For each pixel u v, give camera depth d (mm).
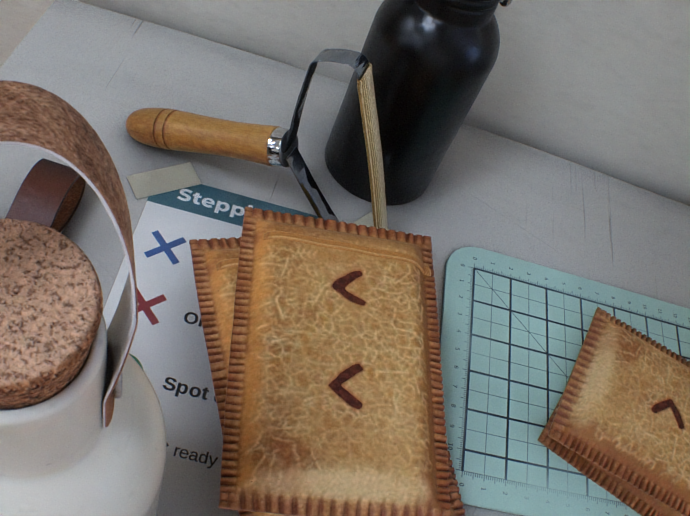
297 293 371
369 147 395
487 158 549
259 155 426
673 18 480
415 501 332
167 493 350
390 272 393
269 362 346
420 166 468
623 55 513
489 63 412
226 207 460
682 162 576
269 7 541
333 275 383
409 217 495
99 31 525
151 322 402
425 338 382
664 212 569
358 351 361
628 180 603
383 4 415
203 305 380
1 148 443
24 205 393
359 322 370
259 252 385
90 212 433
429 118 431
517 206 528
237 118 508
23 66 487
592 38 508
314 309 368
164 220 443
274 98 528
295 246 387
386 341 368
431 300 400
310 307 368
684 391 431
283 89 536
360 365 357
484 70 413
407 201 499
